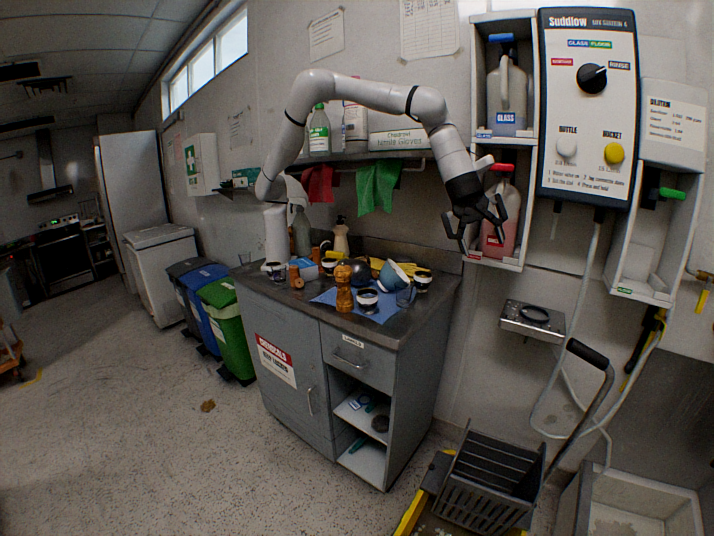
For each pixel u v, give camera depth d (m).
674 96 0.276
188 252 2.242
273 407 1.239
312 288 0.839
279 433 1.291
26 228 2.648
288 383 1.021
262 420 1.367
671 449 0.497
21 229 2.579
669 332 0.496
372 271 0.870
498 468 0.645
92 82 1.844
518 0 0.483
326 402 0.882
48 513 0.582
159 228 2.419
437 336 0.858
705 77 0.246
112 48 1.422
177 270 1.882
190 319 1.992
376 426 0.817
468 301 0.932
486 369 0.960
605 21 0.303
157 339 2.064
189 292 1.696
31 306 2.571
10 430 0.878
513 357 0.874
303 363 0.888
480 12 0.564
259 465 1.106
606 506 0.649
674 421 0.492
